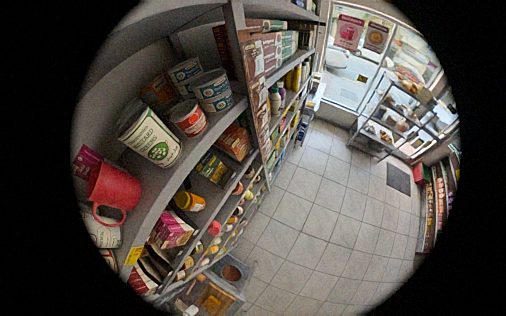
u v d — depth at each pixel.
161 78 0.189
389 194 1.307
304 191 1.574
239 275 0.833
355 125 1.882
